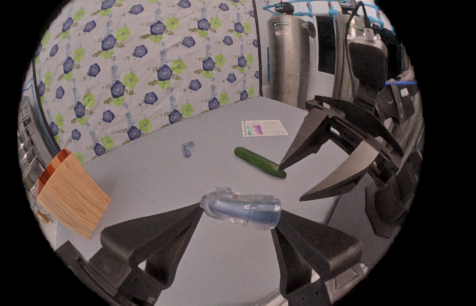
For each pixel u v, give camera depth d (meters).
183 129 0.648
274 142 0.479
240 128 0.597
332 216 0.155
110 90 0.431
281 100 1.253
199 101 0.754
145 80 0.524
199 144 0.521
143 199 0.301
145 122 0.618
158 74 0.549
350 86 0.546
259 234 0.208
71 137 0.344
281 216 0.059
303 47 0.840
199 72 0.668
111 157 0.487
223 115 0.742
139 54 0.441
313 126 0.097
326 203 0.221
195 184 0.352
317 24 0.832
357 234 0.083
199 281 0.119
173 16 0.420
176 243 0.054
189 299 0.075
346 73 0.536
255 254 0.168
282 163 0.097
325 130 0.106
